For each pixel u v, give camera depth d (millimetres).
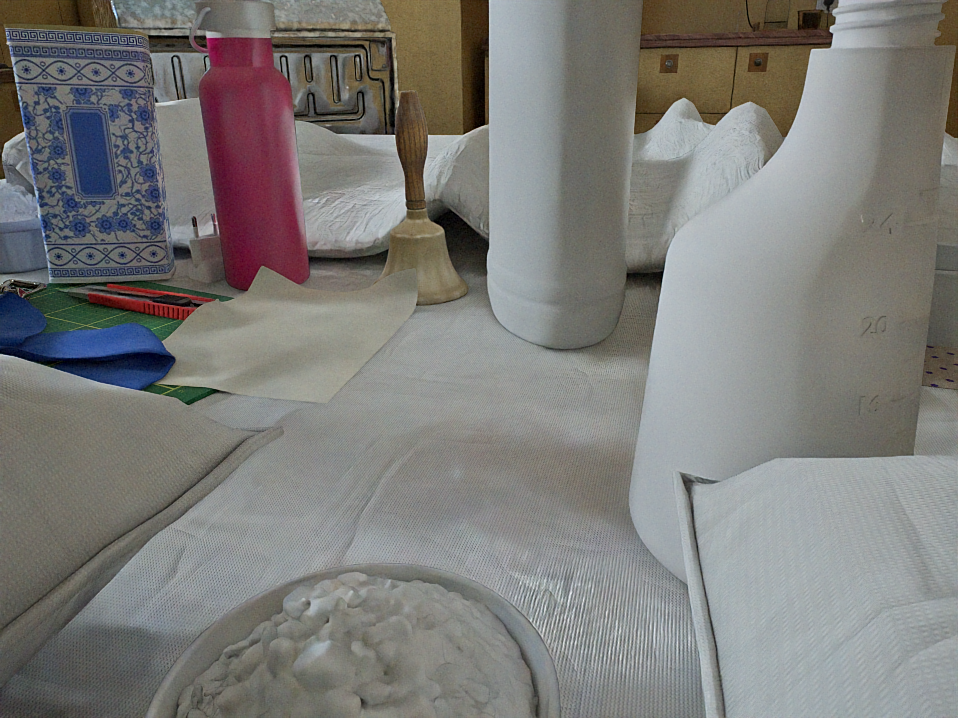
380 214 753
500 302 524
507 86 468
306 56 2110
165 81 1954
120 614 269
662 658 247
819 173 214
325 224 737
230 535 313
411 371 474
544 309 489
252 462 369
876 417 224
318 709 147
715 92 2985
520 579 284
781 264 217
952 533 140
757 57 2906
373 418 412
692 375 245
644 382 454
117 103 616
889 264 211
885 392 223
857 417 223
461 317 572
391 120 2298
